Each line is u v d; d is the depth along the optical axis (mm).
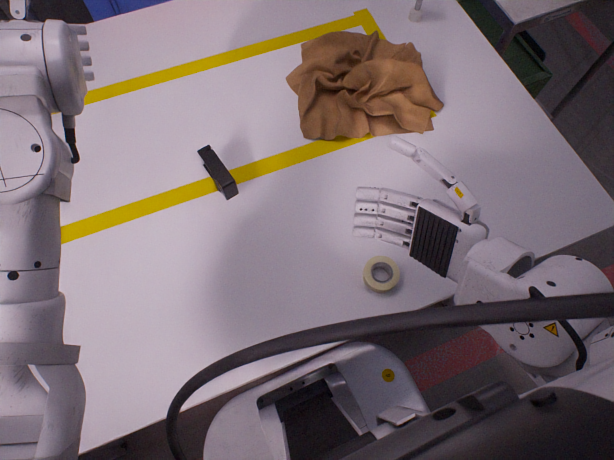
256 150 749
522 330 382
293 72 805
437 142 755
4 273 335
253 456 906
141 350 611
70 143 396
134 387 591
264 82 811
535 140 756
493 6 907
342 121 747
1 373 336
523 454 82
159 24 873
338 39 845
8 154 320
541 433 85
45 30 345
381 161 739
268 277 655
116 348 612
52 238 366
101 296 643
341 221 693
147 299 641
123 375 597
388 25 871
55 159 333
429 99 759
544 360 372
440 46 847
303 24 872
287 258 667
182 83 810
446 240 479
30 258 347
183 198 710
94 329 623
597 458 75
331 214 698
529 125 770
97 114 781
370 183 721
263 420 832
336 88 774
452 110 783
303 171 731
